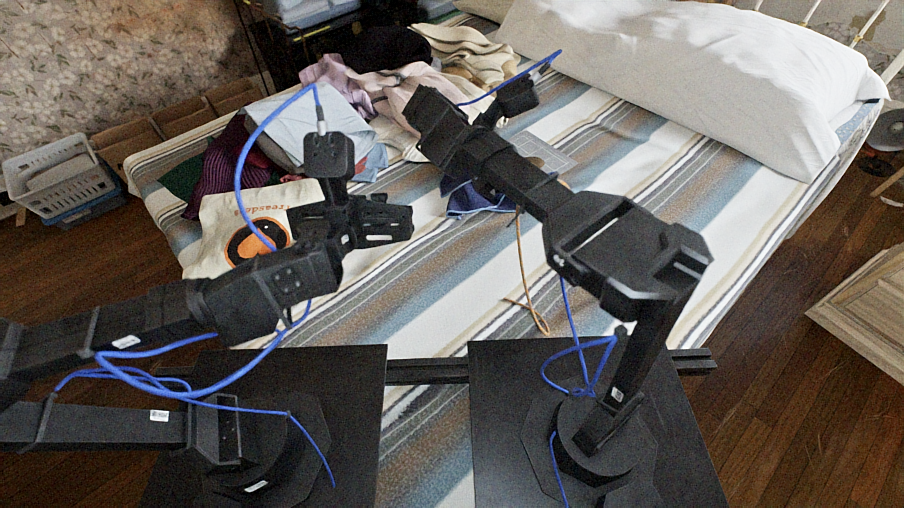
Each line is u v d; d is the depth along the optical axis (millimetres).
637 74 1296
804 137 1044
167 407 1413
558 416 585
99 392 1460
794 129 1050
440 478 655
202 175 1091
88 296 1736
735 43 1157
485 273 913
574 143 1195
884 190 1895
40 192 1812
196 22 2175
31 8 1752
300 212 458
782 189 1038
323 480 621
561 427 575
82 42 1922
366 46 1391
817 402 1315
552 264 353
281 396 698
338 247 401
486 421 663
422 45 1384
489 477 612
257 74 2542
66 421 397
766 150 1089
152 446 457
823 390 1338
